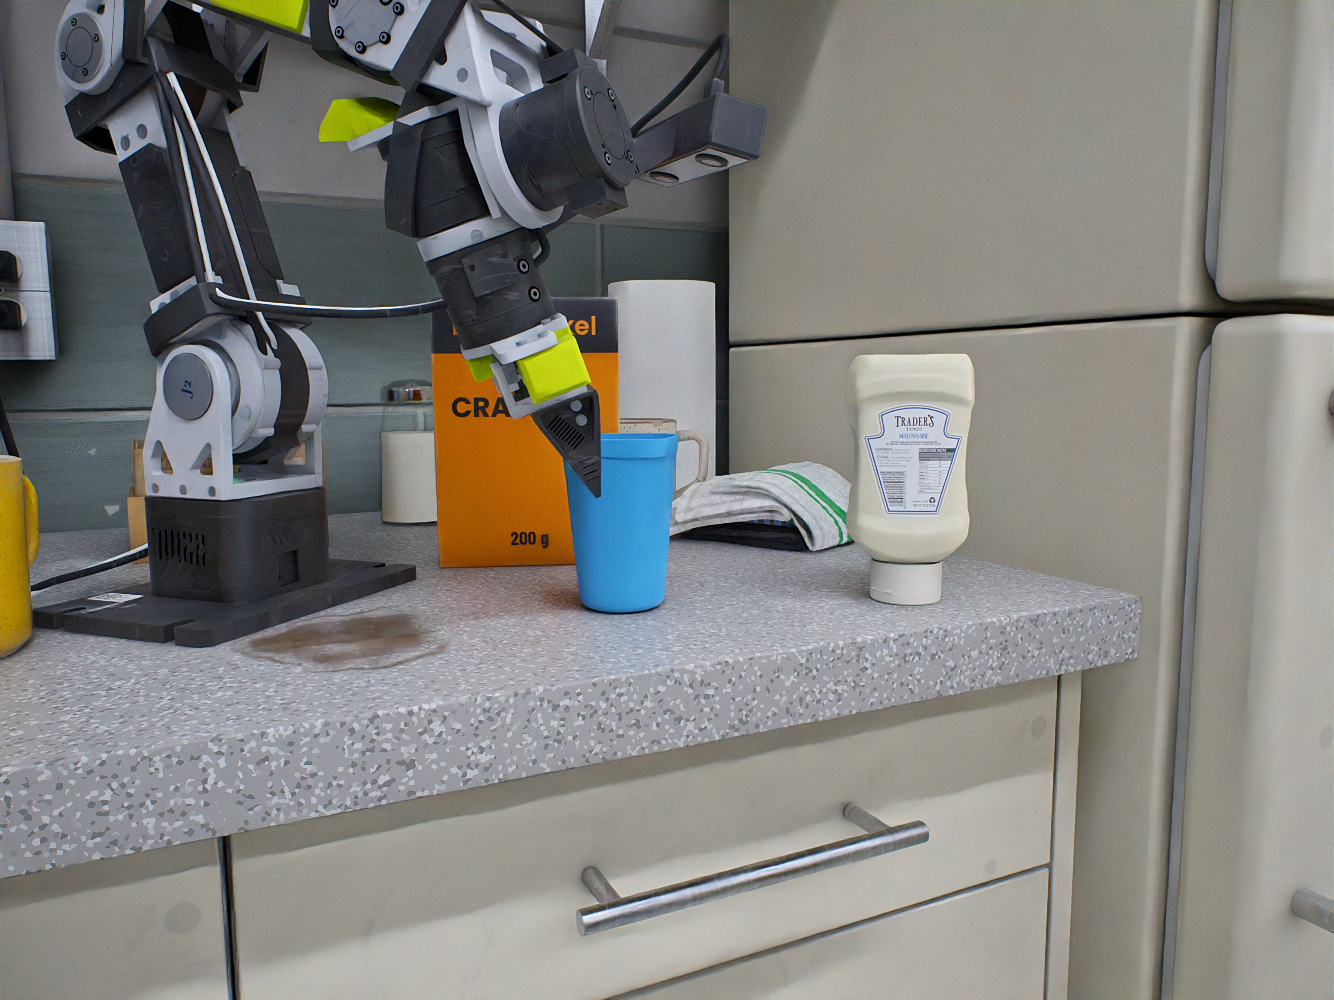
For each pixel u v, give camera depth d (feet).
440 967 1.472
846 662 1.587
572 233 3.422
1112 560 2.062
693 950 1.672
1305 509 1.766
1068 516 2.161
